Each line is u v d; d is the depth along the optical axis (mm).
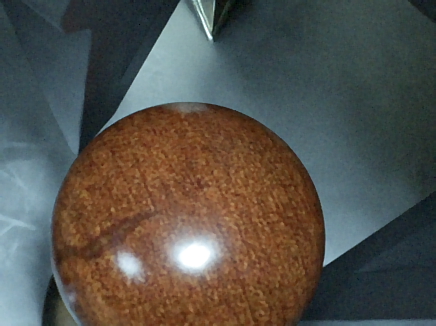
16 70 264
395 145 262
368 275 168
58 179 255
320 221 166
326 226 254
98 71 153
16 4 143
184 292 153
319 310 174
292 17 273
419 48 272
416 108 266
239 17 272
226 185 157
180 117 164
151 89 264
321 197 257
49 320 231
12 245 249
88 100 161
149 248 154
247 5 273
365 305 159
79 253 158
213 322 155
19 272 247
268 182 160
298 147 261
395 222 176
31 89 262
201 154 159
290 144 261
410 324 144
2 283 246
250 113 263
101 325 159
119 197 157
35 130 259
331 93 266
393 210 256
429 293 144
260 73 267
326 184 258
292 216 160
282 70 267
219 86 265
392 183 259
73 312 164
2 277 246
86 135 179
